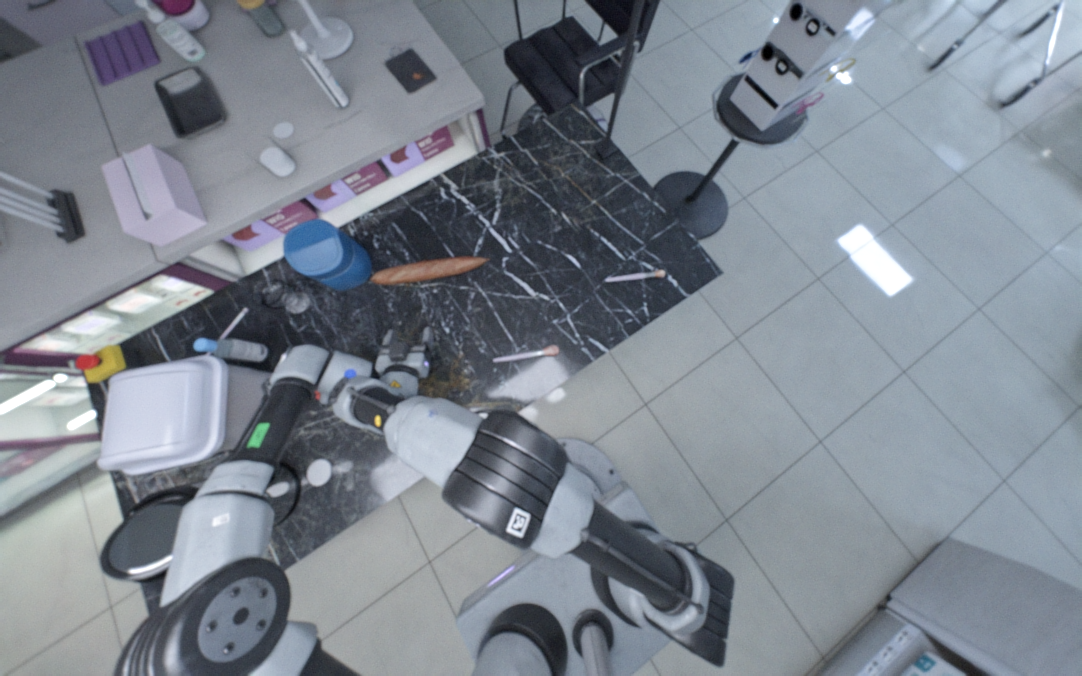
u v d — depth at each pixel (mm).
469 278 945
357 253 883
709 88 2145
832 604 1405
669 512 1493
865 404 1624
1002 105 2110
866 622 1388
